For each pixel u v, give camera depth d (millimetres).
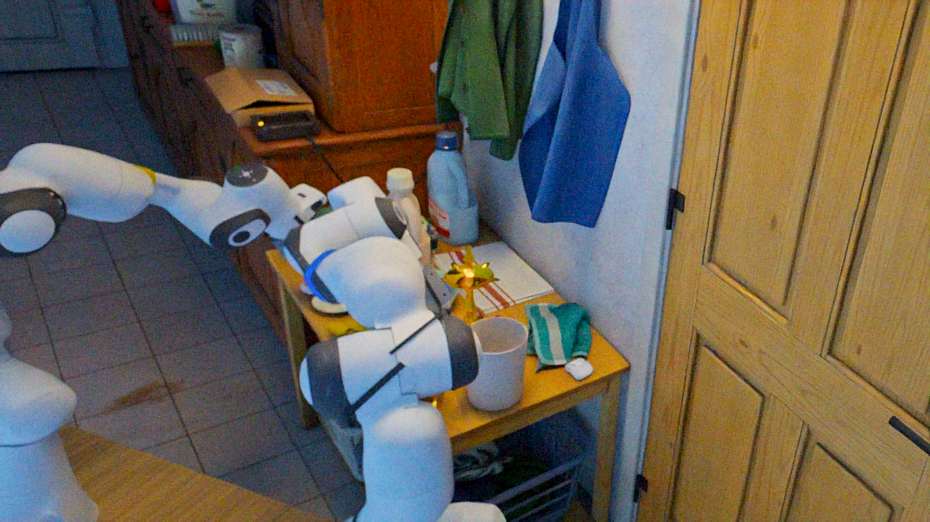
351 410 1003
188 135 2602
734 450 1686
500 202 2213
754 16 1356
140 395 2216
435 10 2075
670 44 1487
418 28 2071
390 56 2052
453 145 2098
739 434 1659
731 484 1724
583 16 1596
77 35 3720
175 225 2915
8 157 3062
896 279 1254
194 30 2302
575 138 1719
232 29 2200
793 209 1384
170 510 1503
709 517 1821
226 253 2836
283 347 2494
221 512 1522
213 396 2268
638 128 1653
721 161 1491
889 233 1242
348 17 1931
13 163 1208
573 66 1633
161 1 2495
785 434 1542
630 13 1580
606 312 1931
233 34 2175
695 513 1862
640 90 1617
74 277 2568
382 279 1059
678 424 1819
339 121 2031
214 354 2407
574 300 2035
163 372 2305
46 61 3683
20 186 1173
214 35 2339
